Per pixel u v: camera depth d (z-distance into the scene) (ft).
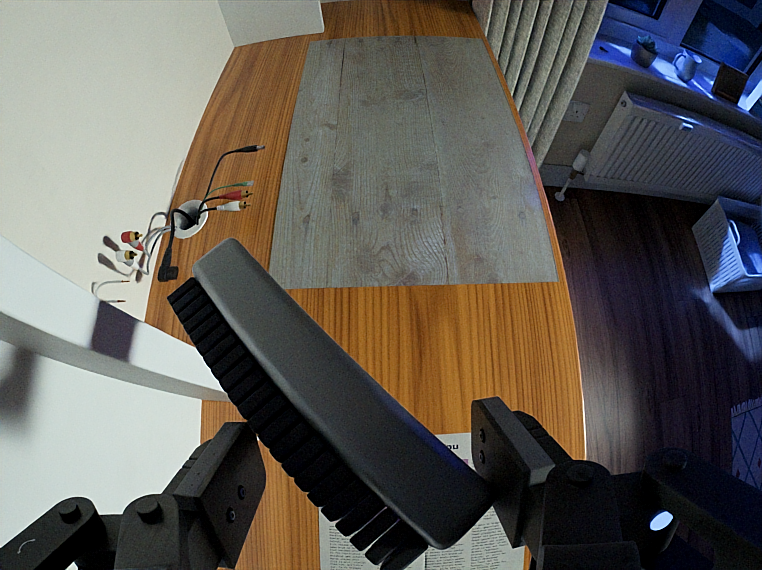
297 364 0.294
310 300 1.302
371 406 0.271
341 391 0.279
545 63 2.349
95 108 0.893
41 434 0.449
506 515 0.211
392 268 1.329
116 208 1.107
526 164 1.487
